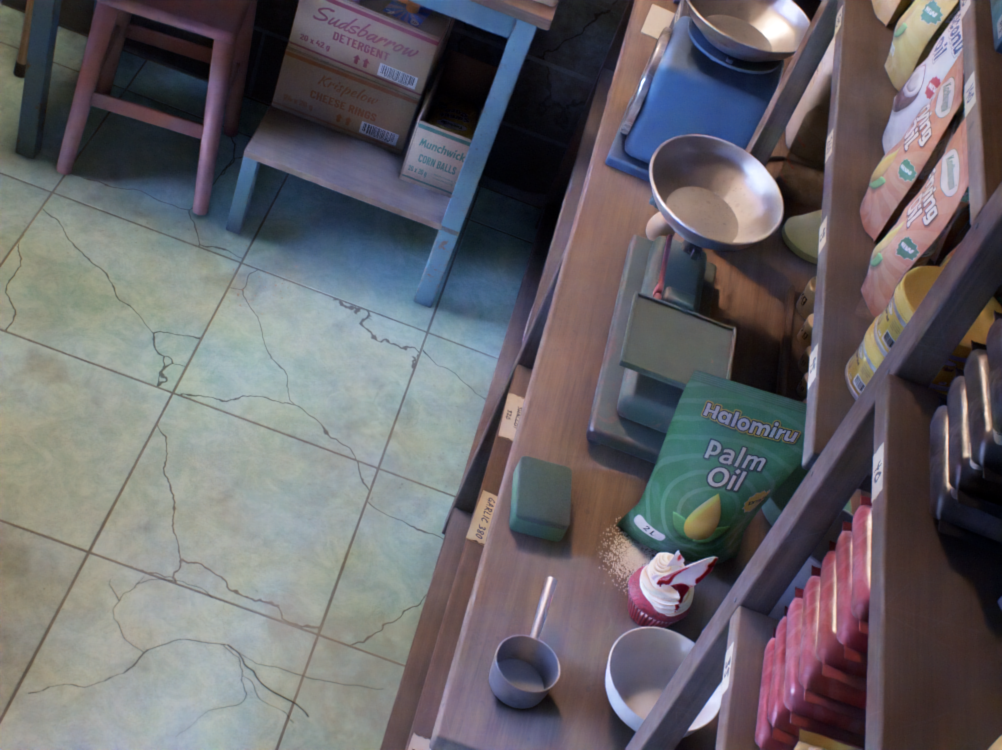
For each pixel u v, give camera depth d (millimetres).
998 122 1257
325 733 2536
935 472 1132
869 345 1398
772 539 1394
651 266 2182
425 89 3282
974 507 1076
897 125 1701
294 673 2596
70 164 3243
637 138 2409
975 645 1048
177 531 2723
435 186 3220
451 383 3176
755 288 2337
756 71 2317
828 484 1313
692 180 2199
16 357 2884
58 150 3305
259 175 3443
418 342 3230
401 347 3204
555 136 3531
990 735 998
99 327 2995
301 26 3128
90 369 2917
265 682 2568
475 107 3389
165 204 3288
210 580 2673
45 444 2767
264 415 2967
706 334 1988
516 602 1793
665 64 2329
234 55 3343
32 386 2848
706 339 1981
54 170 3259
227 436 2904
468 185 3092
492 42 3412
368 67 3152
